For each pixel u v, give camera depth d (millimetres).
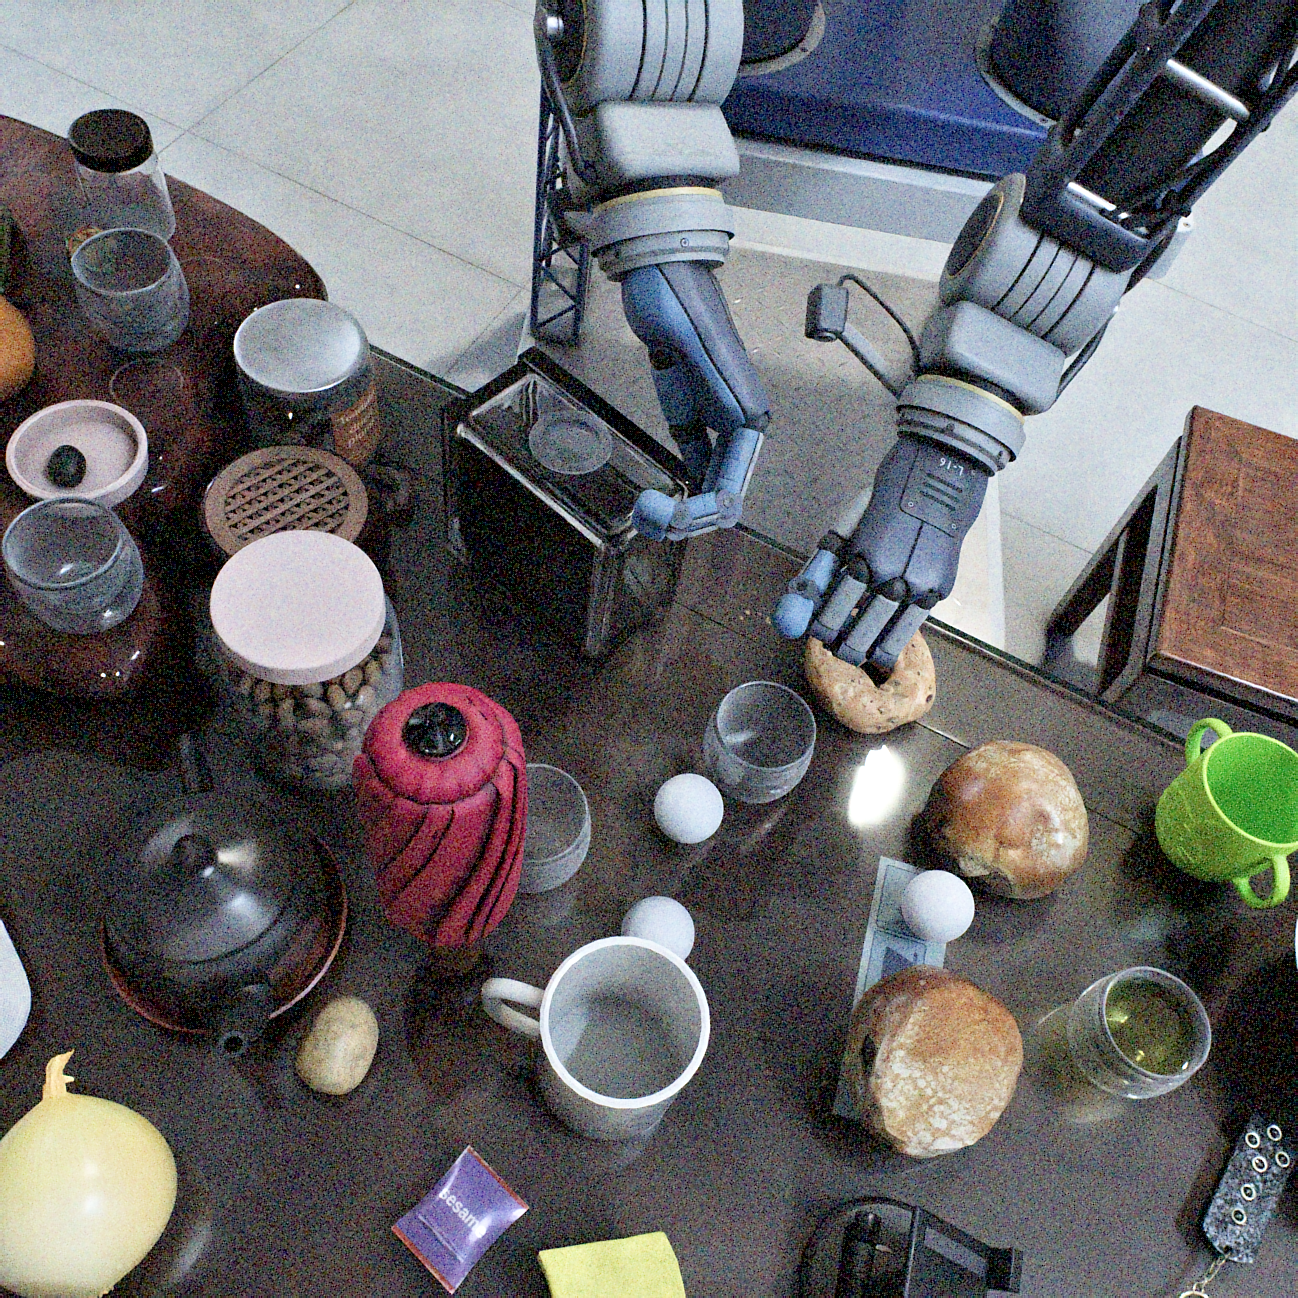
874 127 836
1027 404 604
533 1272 641
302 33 2050
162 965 622
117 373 815
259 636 643
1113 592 1347
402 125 1957
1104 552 1439
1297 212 2122
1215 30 500
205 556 764
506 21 2136
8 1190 546
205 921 612
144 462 766
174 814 640
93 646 709
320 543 678
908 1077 640
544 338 1496
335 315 832
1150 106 529
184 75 1957
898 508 593
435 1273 619
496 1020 659
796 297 1591
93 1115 576
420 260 1803
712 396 563
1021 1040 672
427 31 2094
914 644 827
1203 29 503
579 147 525
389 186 1879
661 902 701
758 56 822
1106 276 588
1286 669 1107
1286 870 722
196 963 613
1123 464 1758
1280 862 722
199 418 810
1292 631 1131
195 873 614
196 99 1930
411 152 1926
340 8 2098
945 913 717
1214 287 1989
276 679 645
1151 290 1966
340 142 1918
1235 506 1204
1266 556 1175
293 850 647
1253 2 487
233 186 1837
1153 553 1240
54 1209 542
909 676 820
